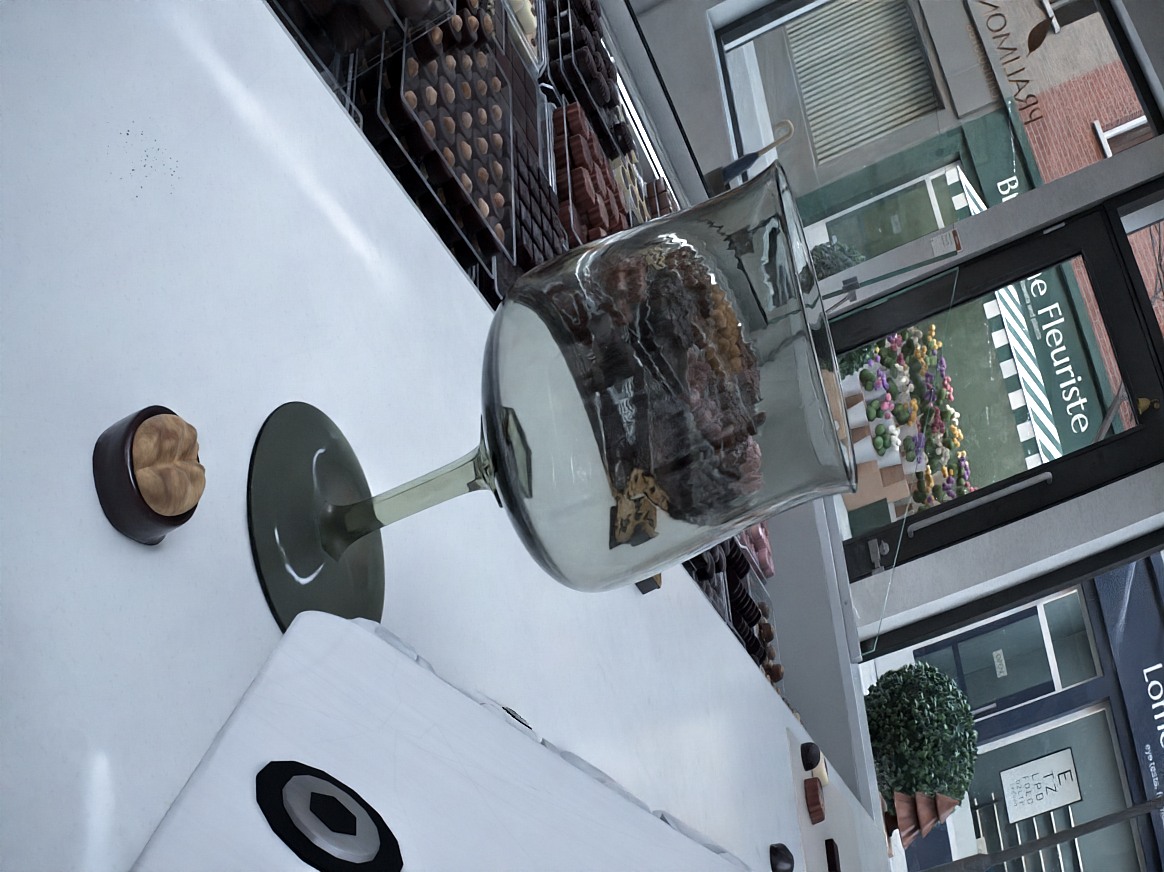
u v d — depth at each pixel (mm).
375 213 402
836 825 1150
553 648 476
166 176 277
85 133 246
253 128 328
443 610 383
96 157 249
